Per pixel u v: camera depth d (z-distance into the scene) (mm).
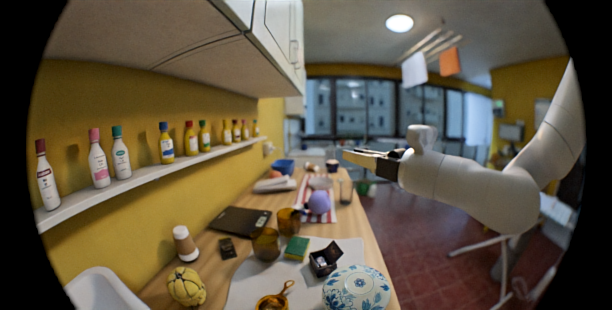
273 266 352
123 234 174
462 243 1042
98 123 140
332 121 3062
